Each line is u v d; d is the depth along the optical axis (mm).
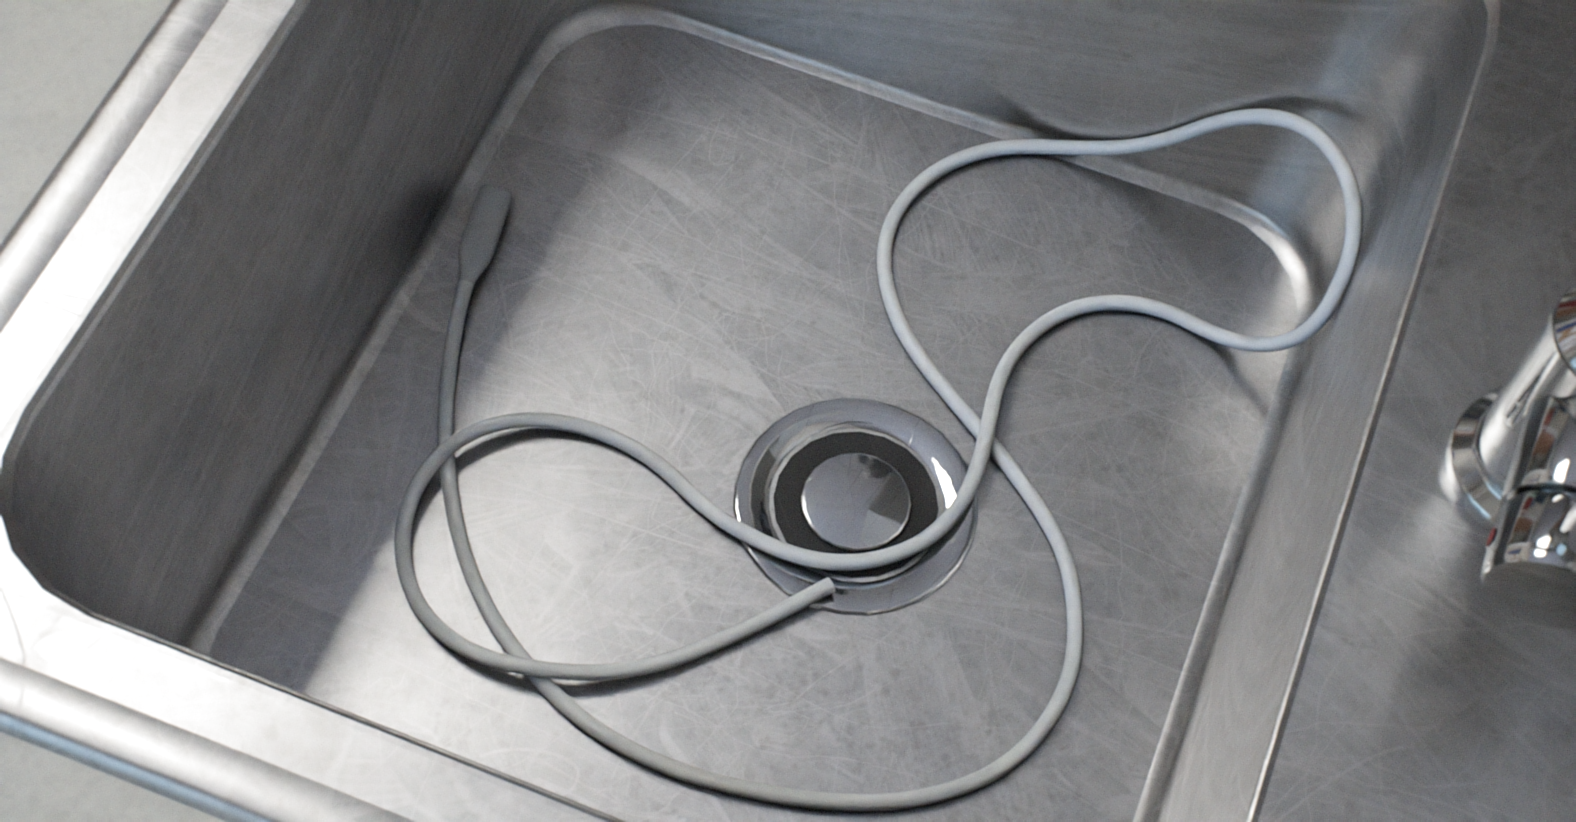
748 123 945
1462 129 744
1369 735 634
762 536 841
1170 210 931
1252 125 896
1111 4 875
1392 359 698
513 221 916
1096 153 932
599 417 872
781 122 946
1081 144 934
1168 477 869
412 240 896
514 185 925
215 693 626
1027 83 925
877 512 852
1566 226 723
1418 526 667
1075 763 809
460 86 894
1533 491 604
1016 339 890
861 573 843
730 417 874
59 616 636
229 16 744
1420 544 664
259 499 836
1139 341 899
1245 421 883
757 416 875
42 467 681
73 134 721
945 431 875
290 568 835
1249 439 879
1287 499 786
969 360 892
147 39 737
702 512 848
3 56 735
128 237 700
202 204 726
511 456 862
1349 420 721
